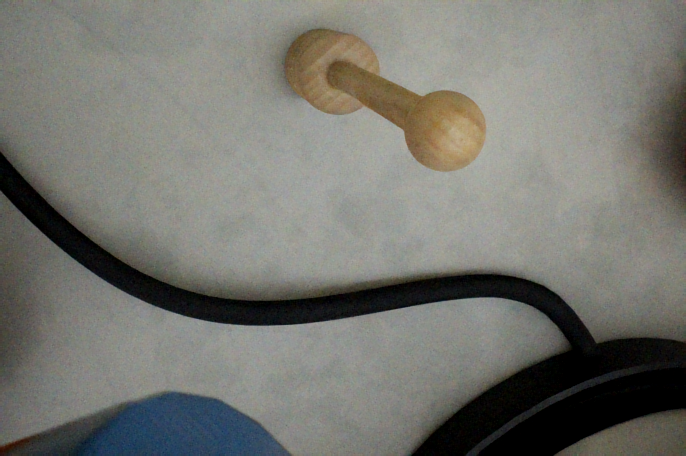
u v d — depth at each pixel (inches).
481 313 9.75
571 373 9.51
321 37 7.66
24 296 8.61
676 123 9.73
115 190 8.57
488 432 9.22
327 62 7.67
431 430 9.99
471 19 8.92
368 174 9.08
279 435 9.59
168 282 8.90
